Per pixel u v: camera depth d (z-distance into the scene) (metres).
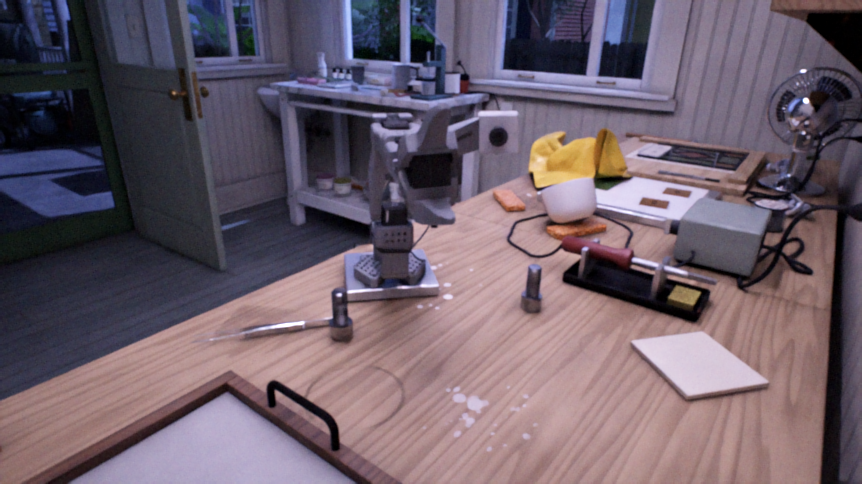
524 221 1.068
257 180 3.724
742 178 1.303
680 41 2.188
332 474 0.443
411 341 0.654
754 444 0.501
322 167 3.882
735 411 0.545
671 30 2.196
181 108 2.459
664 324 0.703
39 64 2.638
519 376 0.592
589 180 0.986
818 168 1.540
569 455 0.484
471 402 0.548
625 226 1.041
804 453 0.492
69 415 0.520
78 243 3.010
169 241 2.949
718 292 0.793
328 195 3.217
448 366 0.607
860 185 1.147
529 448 0.491
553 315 0.720
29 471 0.455
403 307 0.732
